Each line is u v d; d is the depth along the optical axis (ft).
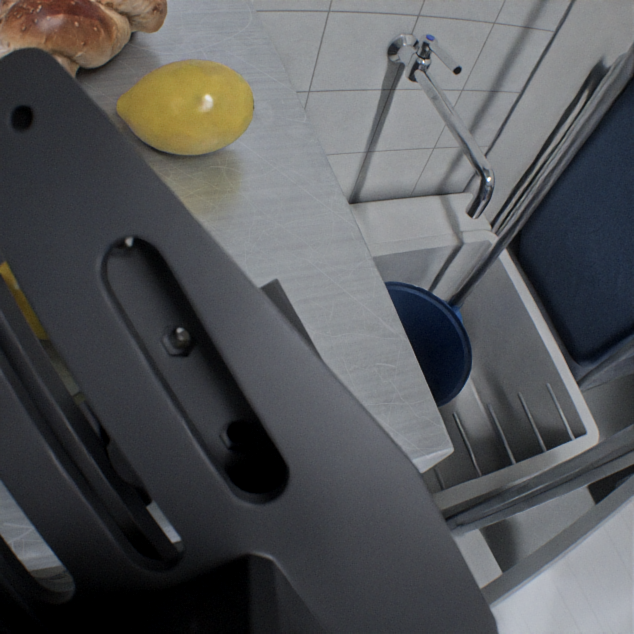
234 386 0.233
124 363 0.179
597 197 3.449
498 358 3.869
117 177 0.170
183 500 0.189
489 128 3.446
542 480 2.429
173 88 0.947
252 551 0.194
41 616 0.191
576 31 2.847
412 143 3.374
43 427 0.185
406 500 0.197
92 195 0.170
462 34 2.668
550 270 4.057
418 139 3.355
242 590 0.173
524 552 3.701
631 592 0.689
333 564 0.198
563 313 4.014
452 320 3.520
